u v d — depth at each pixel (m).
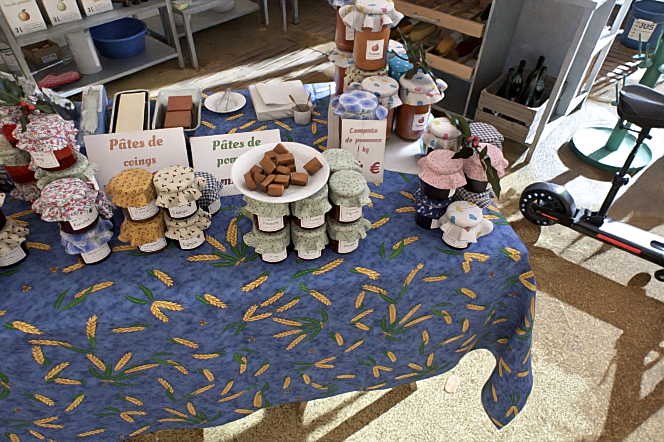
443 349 1.173
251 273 0.896
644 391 1.545
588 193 2.279
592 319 1.744
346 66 1.268
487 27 2.211
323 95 1.411
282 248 0.865
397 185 1.101
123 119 1.222
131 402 1.046
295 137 1.242
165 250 0.936
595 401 1.515
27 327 0.802
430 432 1.429
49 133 0.779
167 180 0.825
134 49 2.985
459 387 1.536
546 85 2.543
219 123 1.284
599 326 1.722
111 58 2.983
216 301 0.851
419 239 0.972
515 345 1.086
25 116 0.788
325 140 1.234
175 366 0.965
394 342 1.087
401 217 1.020
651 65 2.161
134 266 0.904
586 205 2.214
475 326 1.120
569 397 1.522
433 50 2.520
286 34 3.629
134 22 3.115
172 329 0.878
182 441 1.397
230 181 1.066
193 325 0.882
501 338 1.241
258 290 0.867
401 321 1.029
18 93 0.797
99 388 0.975
